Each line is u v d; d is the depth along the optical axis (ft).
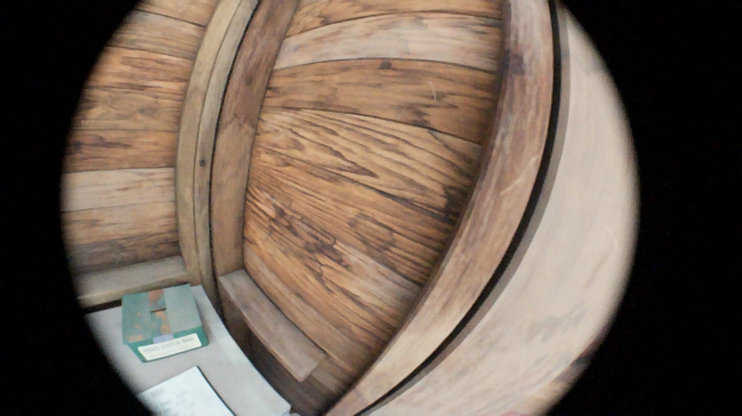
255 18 0.916
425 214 0.733
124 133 0.743
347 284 0.989
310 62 1.015
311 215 1.086
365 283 0.924
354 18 0.811
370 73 0.806
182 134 1.011
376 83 0.796
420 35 0.640
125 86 0.605
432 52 0.629
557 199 0.266
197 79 0.925
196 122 1.068
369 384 0.600
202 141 1.170
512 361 0.302
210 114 1.136
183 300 0.930
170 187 1.243
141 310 0.650
